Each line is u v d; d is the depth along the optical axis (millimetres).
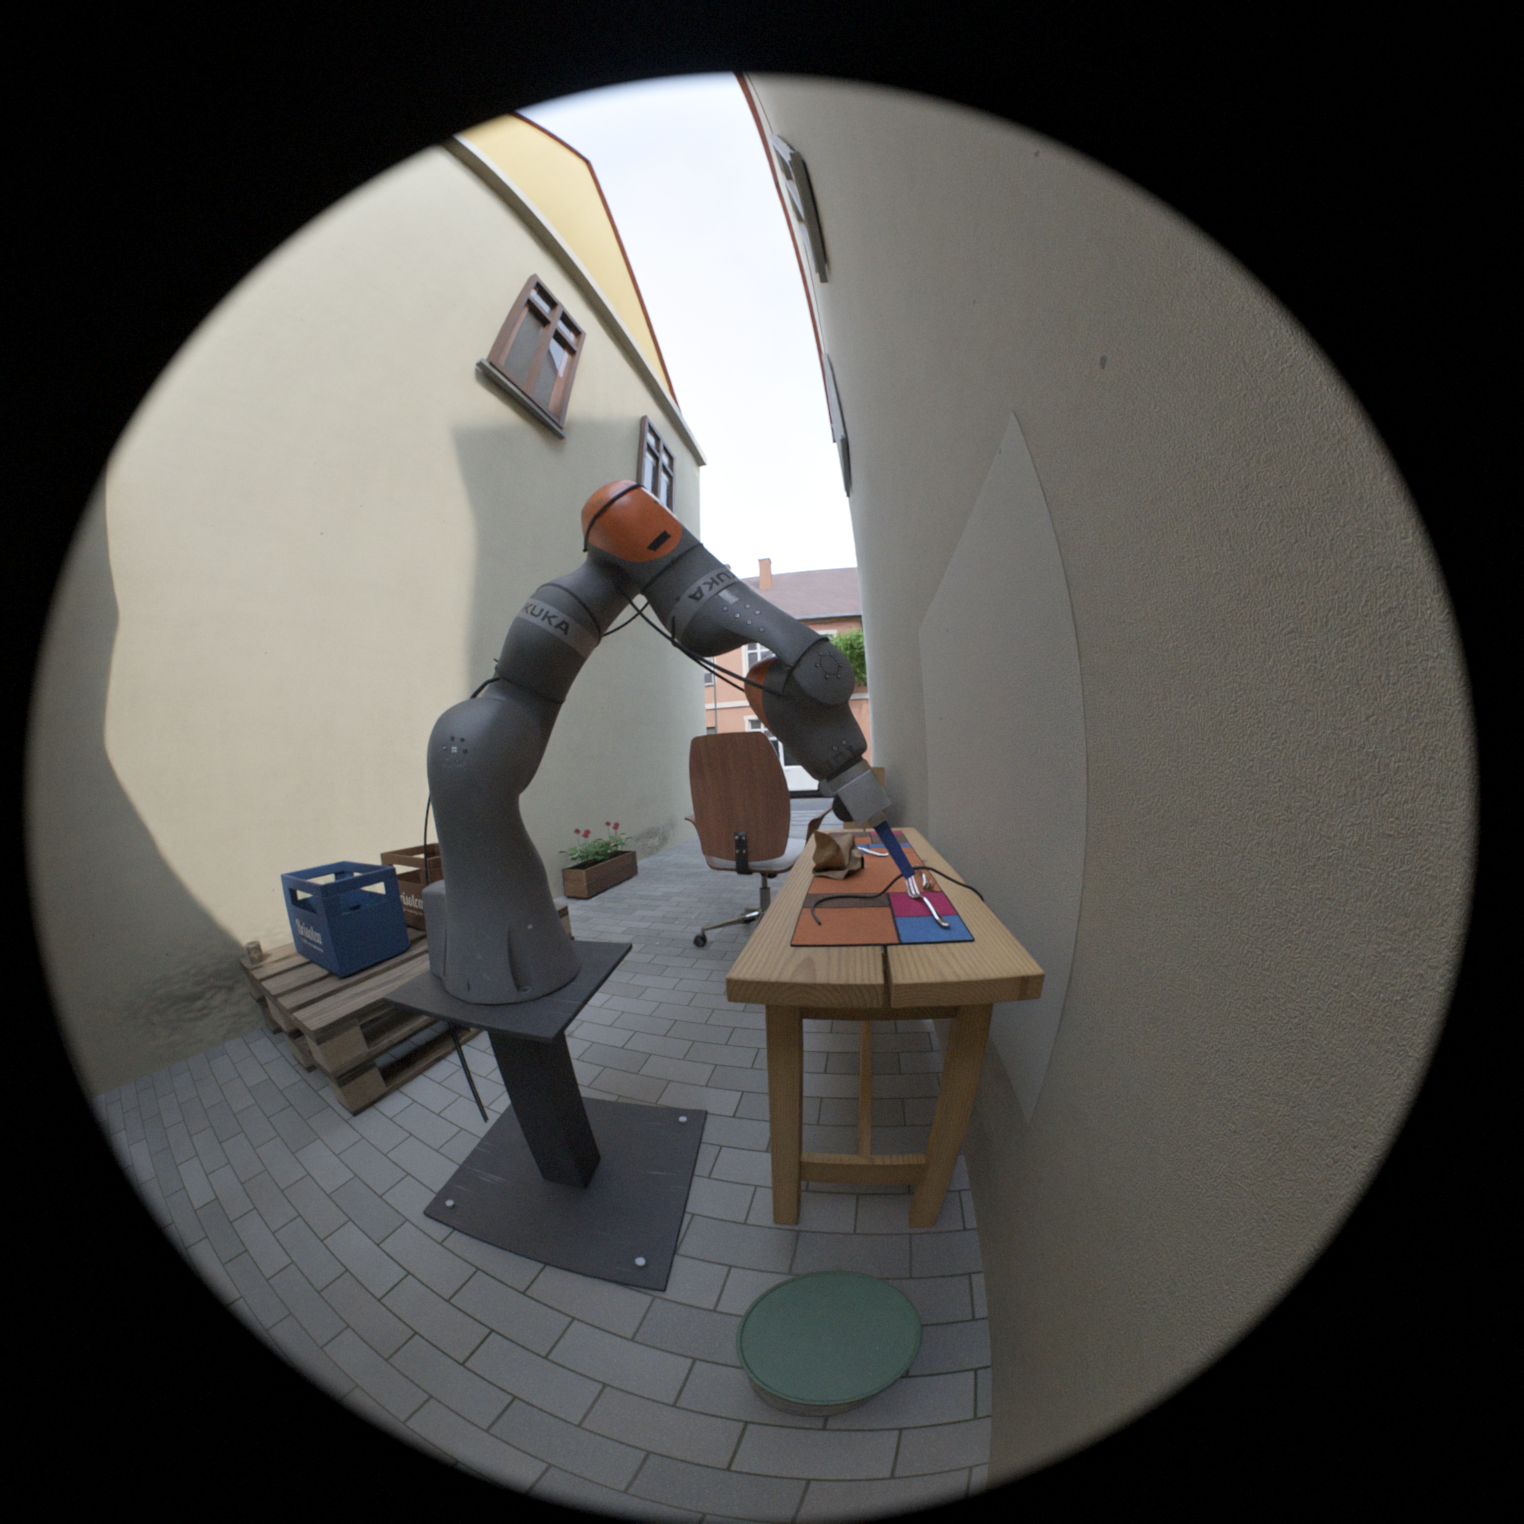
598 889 2947
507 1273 376
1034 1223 306
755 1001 441
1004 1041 591
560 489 2694
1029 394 301
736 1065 1110
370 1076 726
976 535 645
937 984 397
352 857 1389
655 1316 351
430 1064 941
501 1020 486
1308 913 95
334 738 1302
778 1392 158
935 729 1276
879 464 1682
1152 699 261
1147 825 280
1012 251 142
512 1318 281
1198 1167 115
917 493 1050
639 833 4164
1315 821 96
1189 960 205
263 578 819
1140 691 278
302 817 1148
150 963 359
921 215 220
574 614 573
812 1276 338
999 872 704
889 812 3154
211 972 631
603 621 626
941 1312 313
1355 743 62
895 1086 955
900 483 1276
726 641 588
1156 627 238
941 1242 464
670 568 562
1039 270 136
